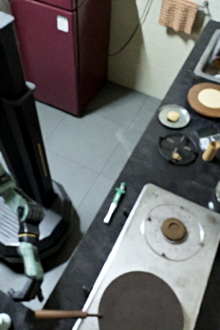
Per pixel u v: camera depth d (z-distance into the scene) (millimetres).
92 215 2062
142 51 2474
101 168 2292
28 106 1145
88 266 1041
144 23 2281
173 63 2421
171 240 1002
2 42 900
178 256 982
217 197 1149
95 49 2315
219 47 2009
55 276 1819
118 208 1175
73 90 2317
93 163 2316
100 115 2616
